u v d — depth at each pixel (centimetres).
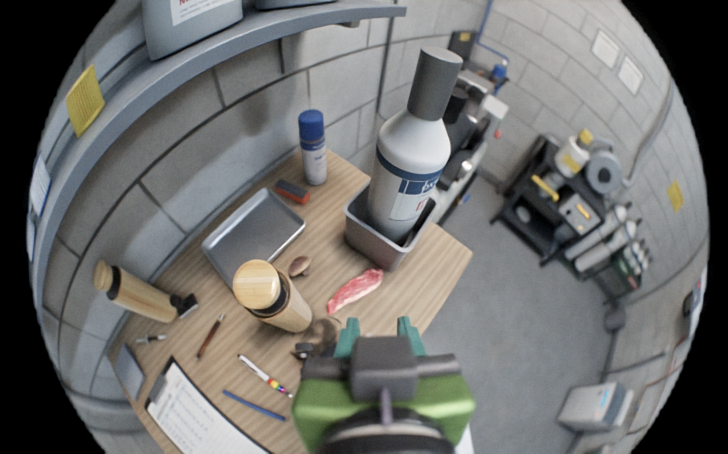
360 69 61.0
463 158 86.2
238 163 49.7
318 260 50.9
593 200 98.2
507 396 109.8
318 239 53.2
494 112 82.2
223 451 27.0
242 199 56.1
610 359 110.8
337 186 60.6
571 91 89.4
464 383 10.4
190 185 40.8
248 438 30.4
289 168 62.1
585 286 151.9
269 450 30.0
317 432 8.9
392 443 6.3
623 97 56.7
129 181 26.0
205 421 29.8
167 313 37.1
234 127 42.1
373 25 49.6
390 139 27.4
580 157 86.6
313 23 17.4
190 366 35.5
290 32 16.5
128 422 33.9
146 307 30.3
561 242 169.3
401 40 63.5
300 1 18.2
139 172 27.3
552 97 103.5
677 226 46.3
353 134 84.2
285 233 52.7
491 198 182.1
